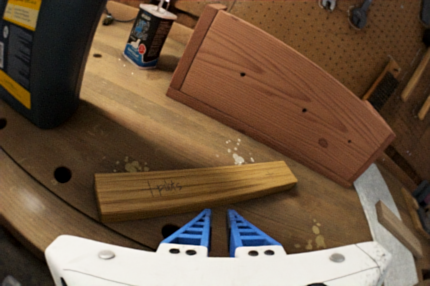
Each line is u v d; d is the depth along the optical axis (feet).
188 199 0.674
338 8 1.570
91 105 0.844
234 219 0.402
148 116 0.970
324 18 1.668
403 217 1.600
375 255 0.170
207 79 1.070
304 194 1.077
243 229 0.345
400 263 0.977
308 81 0.997
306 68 0.962
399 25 1.439
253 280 0.164
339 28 1.749
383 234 1.142
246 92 1.081
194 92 1.119
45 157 0.567
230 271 0.180
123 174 0.625
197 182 0.742
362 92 2.001
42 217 0.437
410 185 2.459
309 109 1.078
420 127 2.026
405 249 1.145
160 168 0.795
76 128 0.722
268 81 1.032
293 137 1.186
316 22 1.710
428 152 2.194
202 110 1.171
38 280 1.749
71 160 0.622
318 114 1.085
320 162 1.254
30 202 0.439
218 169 0.835
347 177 1.291
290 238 0.816
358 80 1.939
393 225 1.173
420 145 2.170
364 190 1.459
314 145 1.194
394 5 1.326
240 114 1.154
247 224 0.372
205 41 0.962
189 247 0.266
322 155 1.224
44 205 0.465
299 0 1.620
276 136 1.198
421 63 1.471
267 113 1.129
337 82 0.969
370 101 1.941
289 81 1.014
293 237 0.826
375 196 1.500
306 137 1.173
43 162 0.551
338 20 1.642
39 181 0.502
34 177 0.498
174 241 0.293
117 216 0.544
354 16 1.519
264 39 0.919
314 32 1.772
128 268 0.167
